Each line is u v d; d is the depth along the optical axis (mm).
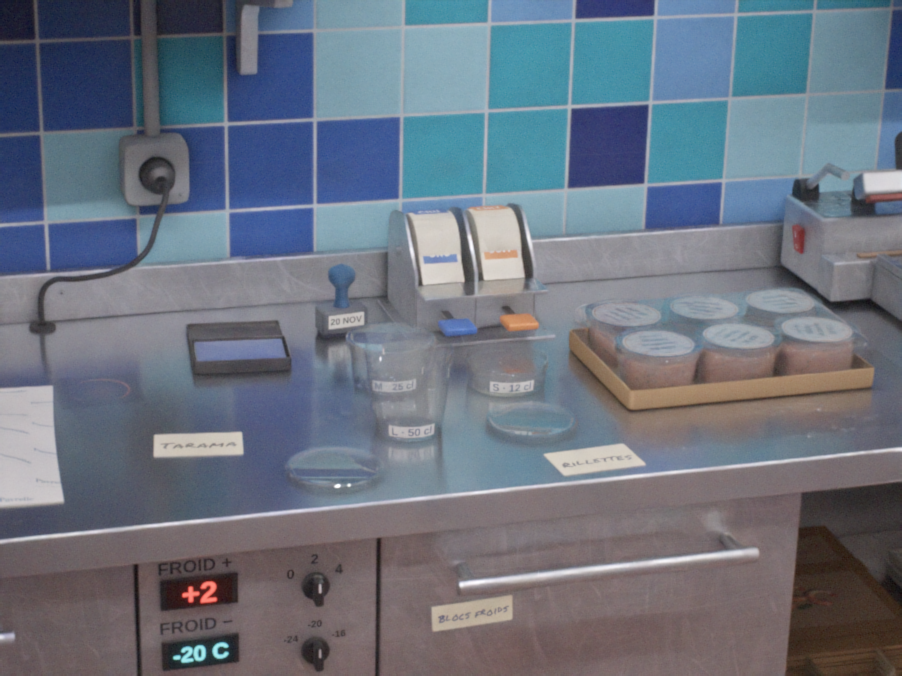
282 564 2006
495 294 2381
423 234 2415
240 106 2433
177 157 2390
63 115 2378
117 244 2450
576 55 2531
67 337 2390
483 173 2551
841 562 2655
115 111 2393
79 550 1918
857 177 2514
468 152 2536
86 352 2346
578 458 2095
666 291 2591
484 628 2097
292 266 2501
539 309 2517
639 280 2629
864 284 2547
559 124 2557
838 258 2543
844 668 2449
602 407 2227
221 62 2408
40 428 2125
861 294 2551
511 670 2124
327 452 2098
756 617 2189
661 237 2629
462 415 2197
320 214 2509
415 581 2055
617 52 2545
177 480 2025
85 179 2411
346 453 2096
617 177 2604
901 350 2413
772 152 2654
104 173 2415
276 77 2434
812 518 2833
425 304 2408
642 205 2628
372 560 2033
